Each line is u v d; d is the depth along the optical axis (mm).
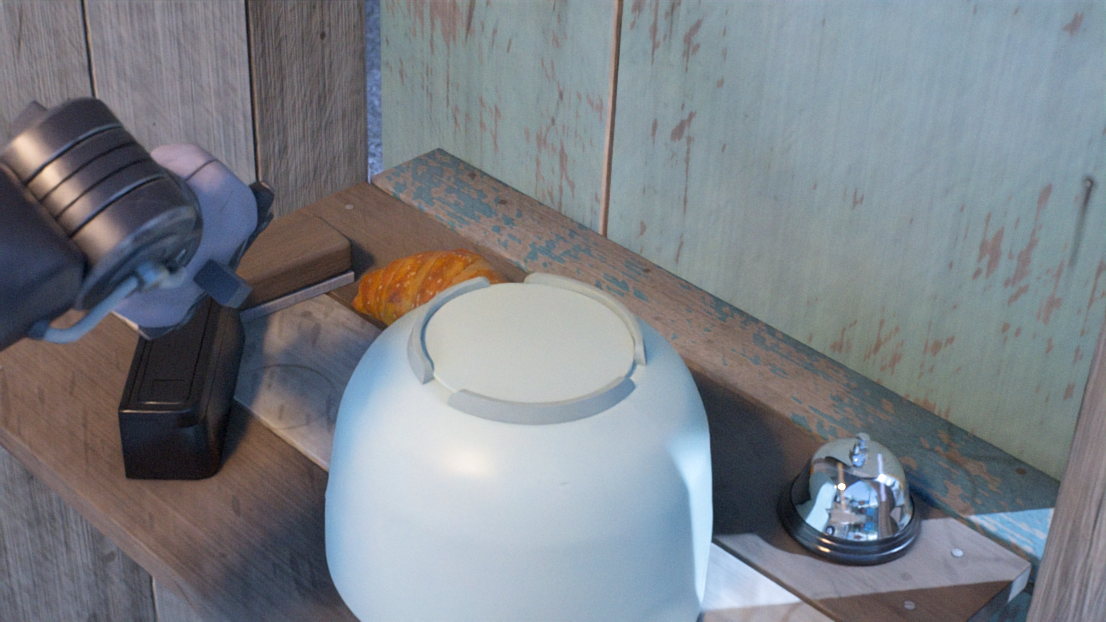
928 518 1048
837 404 1139
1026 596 1141
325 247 1210
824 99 1104
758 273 1205
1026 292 1049
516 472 878
